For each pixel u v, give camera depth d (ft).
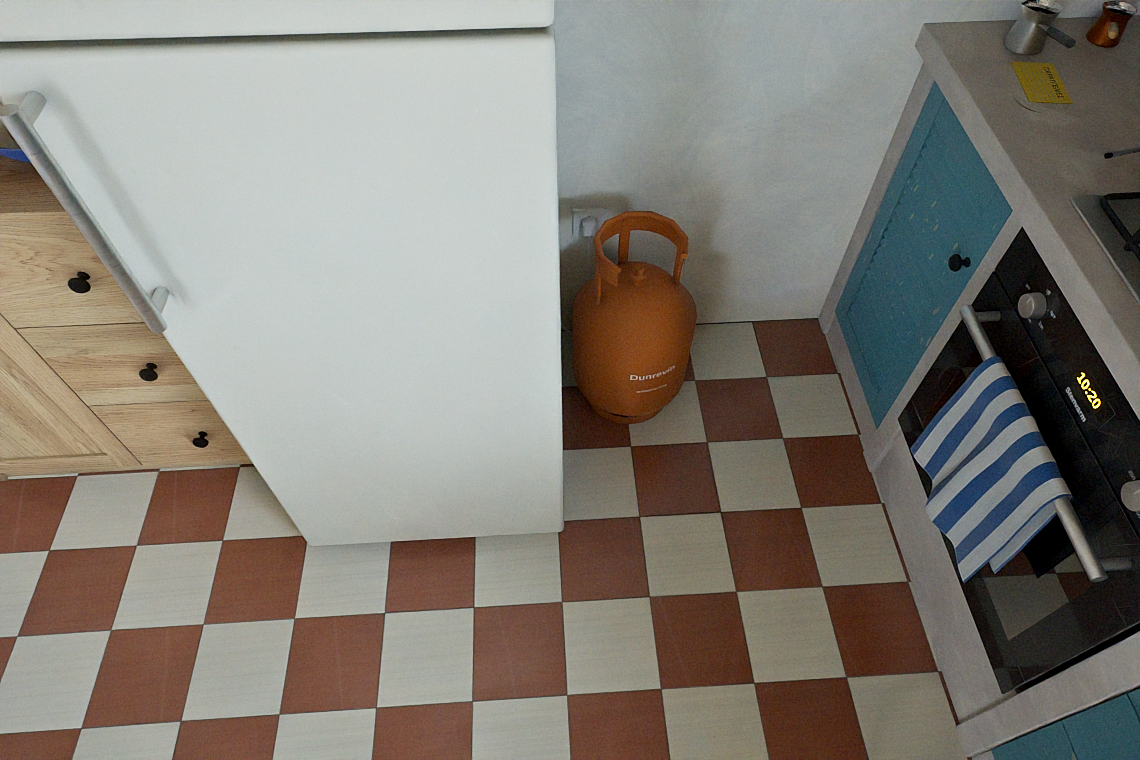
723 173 5.807
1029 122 4.284
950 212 4.949
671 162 5.691
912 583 5.720
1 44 2.539
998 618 4.457
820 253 6.587
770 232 6.345
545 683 5.302
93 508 6.091
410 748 5.055
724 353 7.047
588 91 5.163
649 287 5.645
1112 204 3.846
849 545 5.919
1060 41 4.244
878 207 5.921
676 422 6.592
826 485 6.230
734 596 5.675
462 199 3.114
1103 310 3.464
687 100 5.268
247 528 5.990
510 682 5.305
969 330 4.255
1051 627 3.987
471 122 2.821
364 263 3.373
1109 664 3.675
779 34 4.916
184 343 3.739
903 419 5.510
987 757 4.836
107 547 5.900
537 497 5.317
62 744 5.068
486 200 3.126
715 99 5.276
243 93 2.669
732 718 5.170
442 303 3.619
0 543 5.912
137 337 4.801
